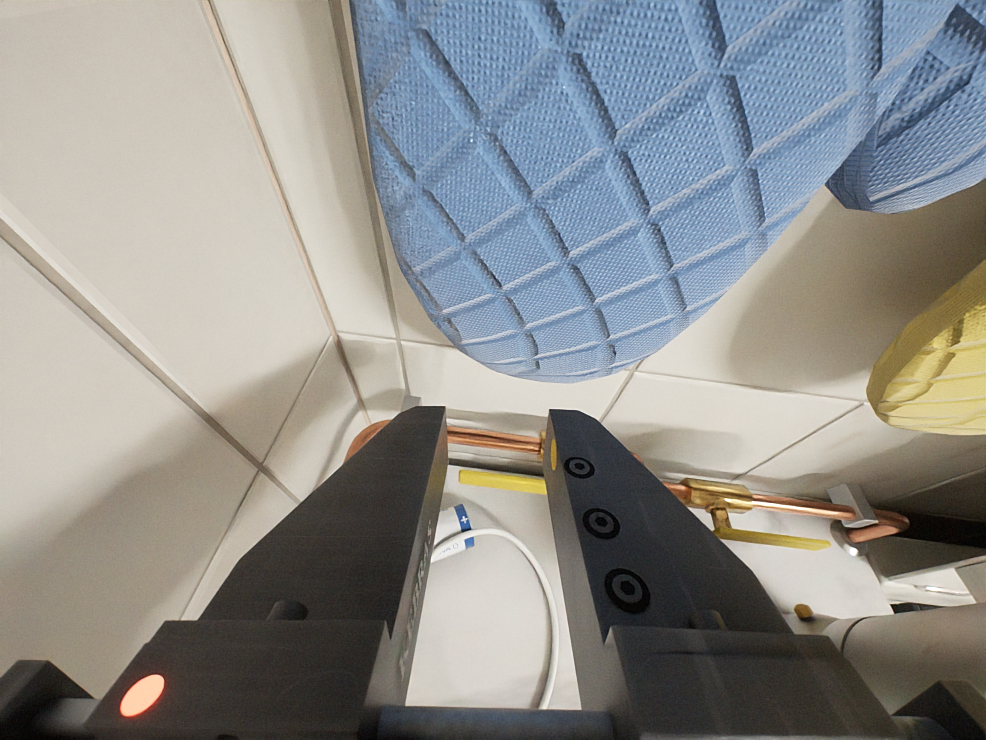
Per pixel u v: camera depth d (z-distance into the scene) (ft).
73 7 0.252
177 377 0.377
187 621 0.179
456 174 0.306
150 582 0.376
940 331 0.404
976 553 1.074
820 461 0.945
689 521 0.267
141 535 0.358
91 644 0.323
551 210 0.320
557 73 0.245
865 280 0.521
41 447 0.267
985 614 0.494
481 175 0.304
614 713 0.173
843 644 0.651
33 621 0.277
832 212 0.452
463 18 0.231
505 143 0.283
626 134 0.268
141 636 0.373
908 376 0.458
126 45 0.288
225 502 0.473
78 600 0.307
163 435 0.368
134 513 0.348
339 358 0.767
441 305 0.431
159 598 0.389
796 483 1.060
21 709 0.168
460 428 0.784
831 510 0.903
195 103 0.355
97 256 0.287
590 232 0.333
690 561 0.238
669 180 0.290
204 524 0.441
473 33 0.235
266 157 0.472
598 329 0.430
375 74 0.266
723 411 0.810
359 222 0.526
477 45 0.240
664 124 0.261
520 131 0.275
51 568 0.284
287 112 0.422
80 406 0.289
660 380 0.745
